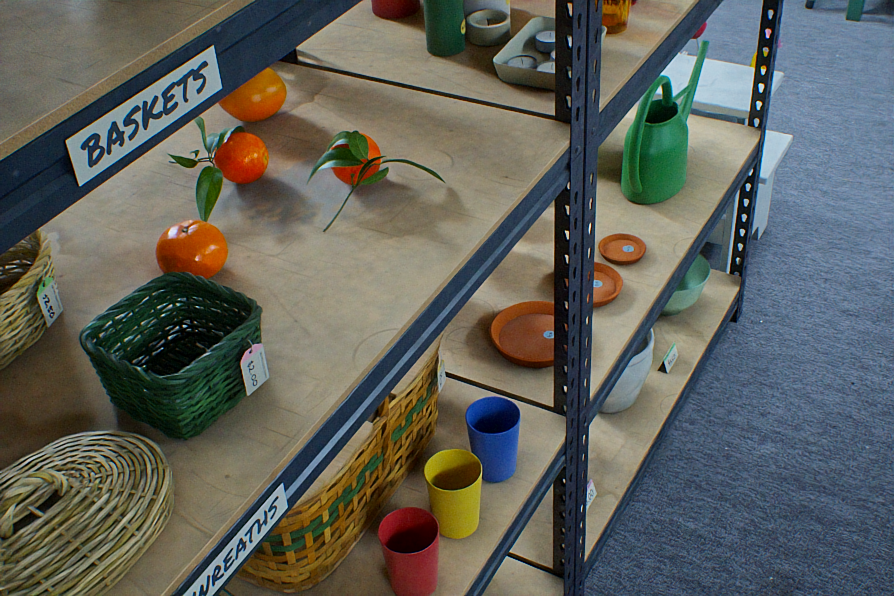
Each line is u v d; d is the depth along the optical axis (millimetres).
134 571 835
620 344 1743
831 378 2340
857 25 3645
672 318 2366
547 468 1560
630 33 1513
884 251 2676
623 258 1910
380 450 1427
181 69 683
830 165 2989
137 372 897
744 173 2185
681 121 2015
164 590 820
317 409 963
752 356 2407
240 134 1234
